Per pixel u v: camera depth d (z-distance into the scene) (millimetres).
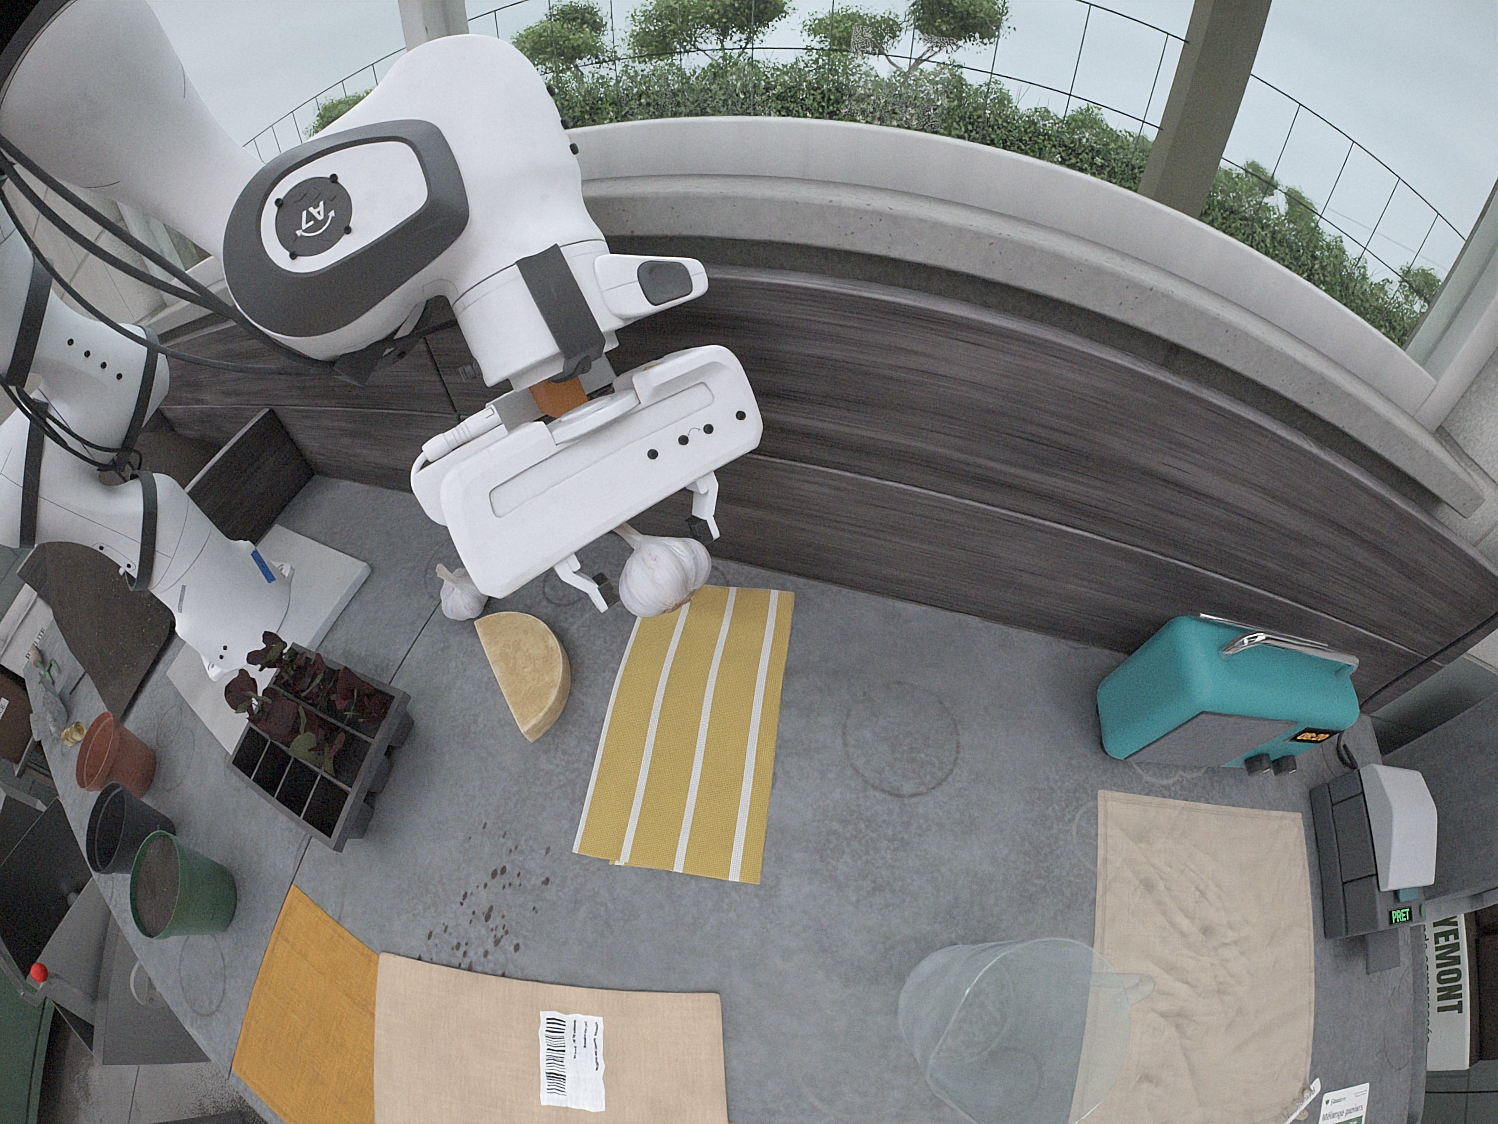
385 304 148
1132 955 294
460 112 126
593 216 265
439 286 176
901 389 318
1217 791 374
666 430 269
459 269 166
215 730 339
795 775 395
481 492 217
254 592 392
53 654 344
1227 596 362
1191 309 211
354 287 129
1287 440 234
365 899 295
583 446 245
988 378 292
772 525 463
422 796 357
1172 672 310
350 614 462
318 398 459
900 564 460
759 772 393
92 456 175
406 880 312
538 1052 248
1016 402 299
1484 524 192
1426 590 246
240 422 549
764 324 304
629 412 251
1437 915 280
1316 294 203
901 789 389
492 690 424
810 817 375
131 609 354
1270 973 256
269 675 388
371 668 425
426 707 407
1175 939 296
